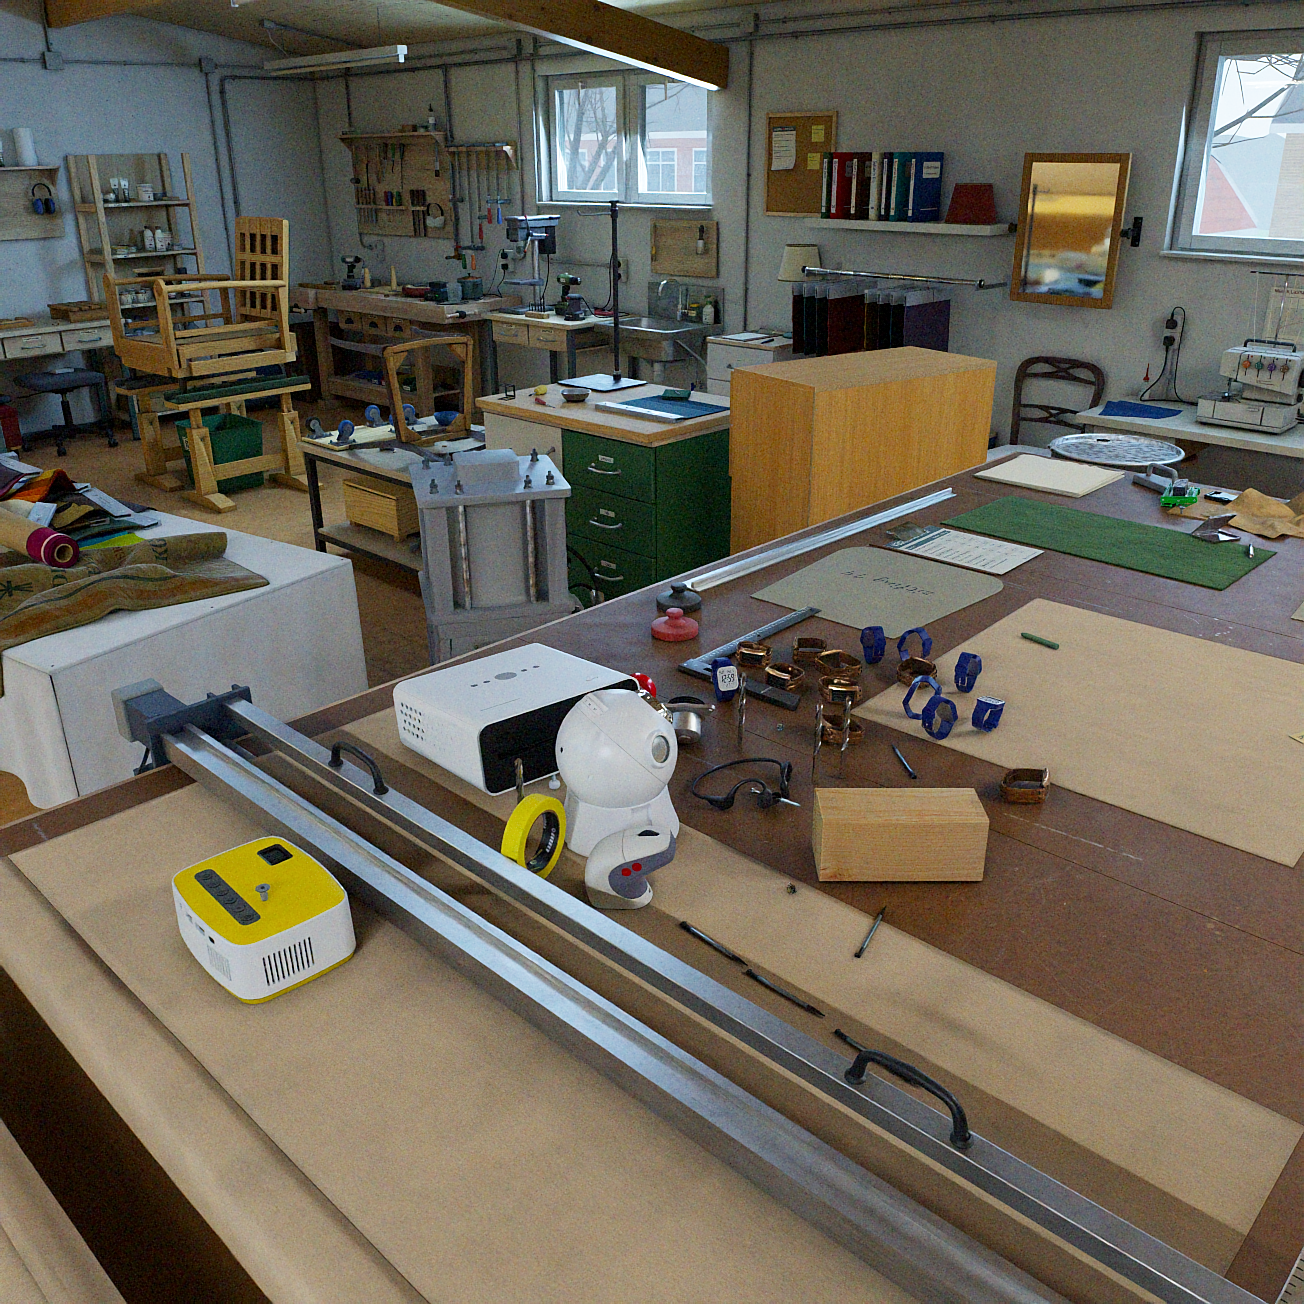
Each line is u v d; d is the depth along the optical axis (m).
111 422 8.109
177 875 1.325
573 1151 1.055
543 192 7.194
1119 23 4.620
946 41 5.139
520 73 7.019
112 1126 1.239
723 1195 1.008
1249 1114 1.084
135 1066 1.151
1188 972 1.278
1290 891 1.416
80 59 7.327
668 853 1.366
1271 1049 1.165
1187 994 1.244
